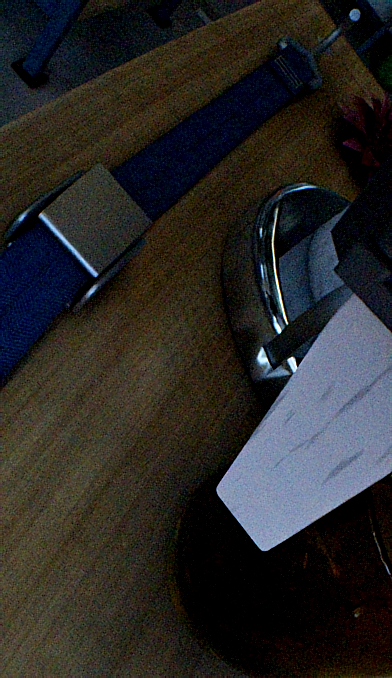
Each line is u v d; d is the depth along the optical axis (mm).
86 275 209
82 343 214
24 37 1411
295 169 339
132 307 233
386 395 117
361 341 117
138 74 273
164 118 276
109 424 213
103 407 213
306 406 130
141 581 206
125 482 212
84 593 192
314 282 261
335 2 2815
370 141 370
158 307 242
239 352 263
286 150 339
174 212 262
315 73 374
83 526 197
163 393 232
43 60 1334
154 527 215
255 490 147
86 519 199
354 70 443
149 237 249
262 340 253
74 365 210
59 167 228
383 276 93
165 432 228
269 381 258
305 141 357
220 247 276
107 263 209
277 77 345
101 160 243
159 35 1765
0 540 179
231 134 304
